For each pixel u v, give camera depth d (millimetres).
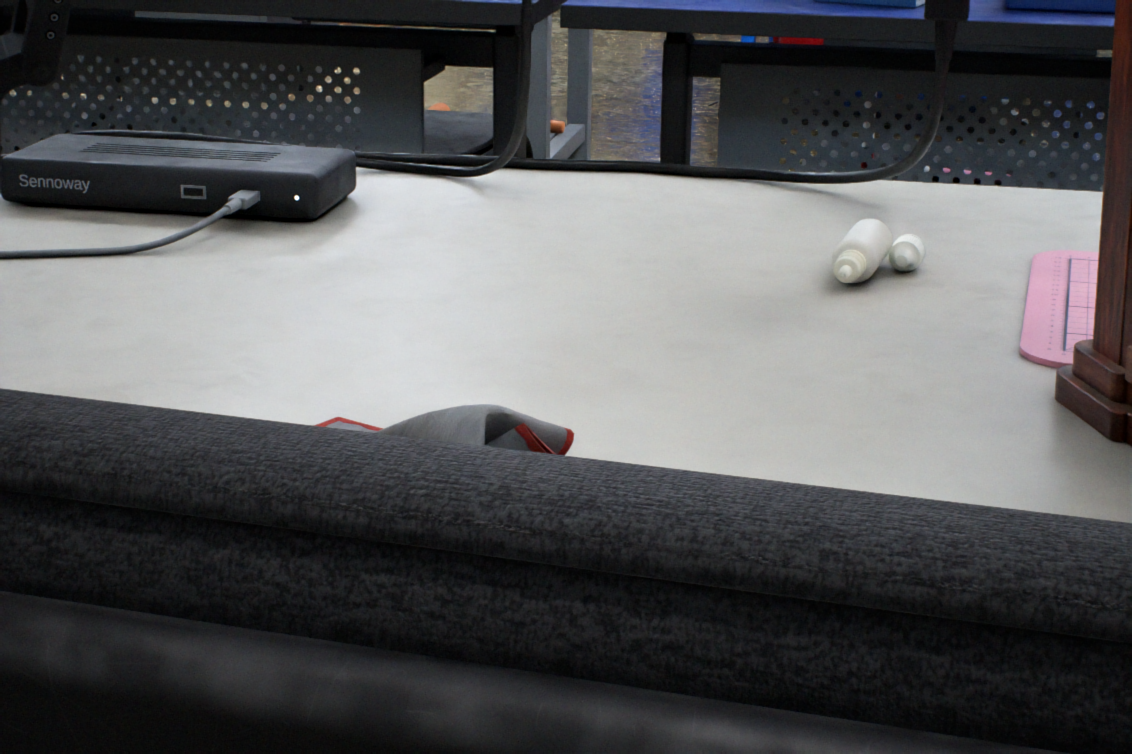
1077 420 808
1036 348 895
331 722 277
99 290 980
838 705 278
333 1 2100
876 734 261
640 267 1039
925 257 1069
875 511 286
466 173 1239
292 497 301
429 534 295
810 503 288
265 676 281
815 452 766
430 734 273
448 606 295
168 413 323
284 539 304
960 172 2160
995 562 273
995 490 729
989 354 896
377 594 298
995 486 733
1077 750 270
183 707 284
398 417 799
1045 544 276
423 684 276
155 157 1152
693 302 974
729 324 937
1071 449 773
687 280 1015
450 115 3090
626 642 287
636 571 286
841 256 998
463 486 297
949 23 1057
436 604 296
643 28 2045
